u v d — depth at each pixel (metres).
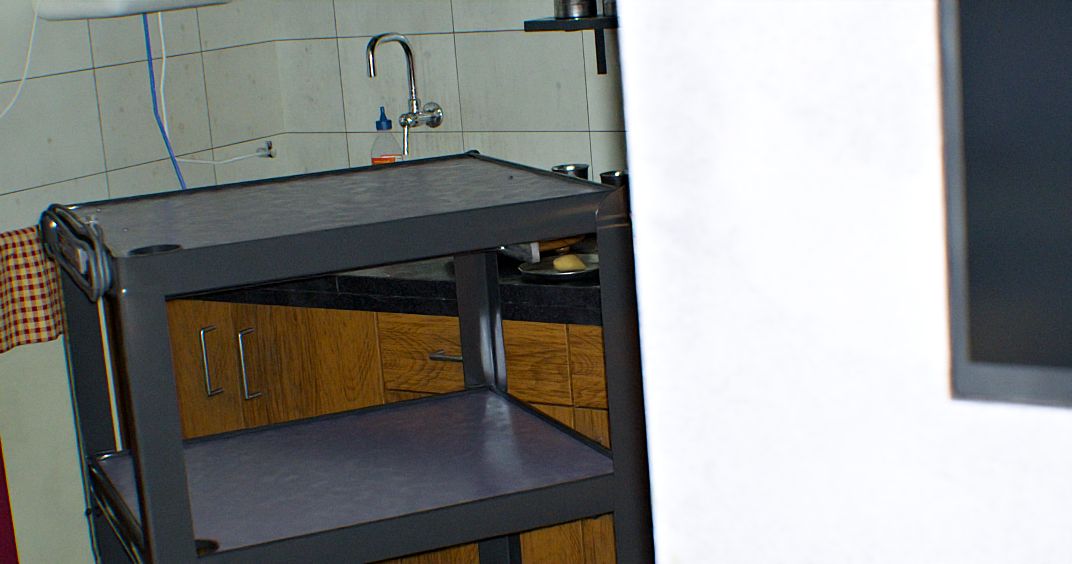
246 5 3.791
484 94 3.613
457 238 2.278
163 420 2.164
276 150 3.831
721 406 1.105
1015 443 1.008
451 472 2.509
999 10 0.829
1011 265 0.853
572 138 3.524
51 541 3.404
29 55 3.234
